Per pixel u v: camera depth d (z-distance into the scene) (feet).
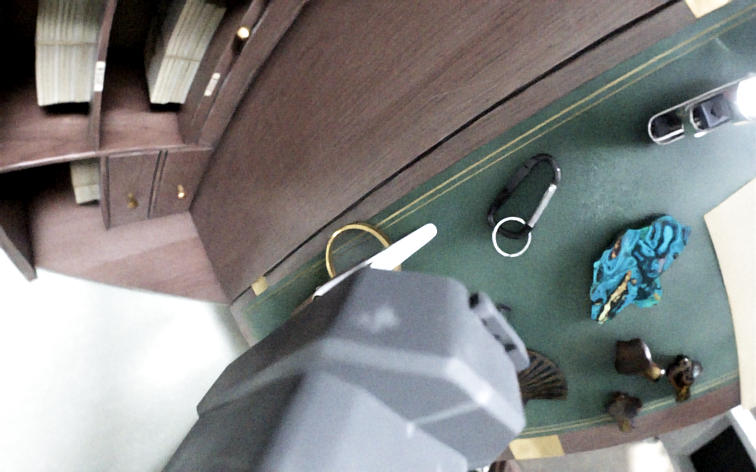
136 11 0.707
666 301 0.463
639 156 0.434
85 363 1.245
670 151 0.393
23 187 0.683
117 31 0.717
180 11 0.567
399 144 0.711
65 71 0.420
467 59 0.560
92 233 0.996
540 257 0.609
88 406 1.126
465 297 0.170
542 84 0.500
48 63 0.349
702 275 0.402
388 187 0.768
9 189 0.489
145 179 0.998
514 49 0.502
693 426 0.535
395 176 0.752
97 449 1.024
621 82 0.409
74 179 0.740
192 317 2.153
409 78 0.643
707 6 0.233
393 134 0.712
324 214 0.913
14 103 0.370
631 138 0.434
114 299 1.628
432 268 0.766
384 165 0.751
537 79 0.518
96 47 0.417
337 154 0.820
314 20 0.723
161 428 1.502
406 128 0.689
